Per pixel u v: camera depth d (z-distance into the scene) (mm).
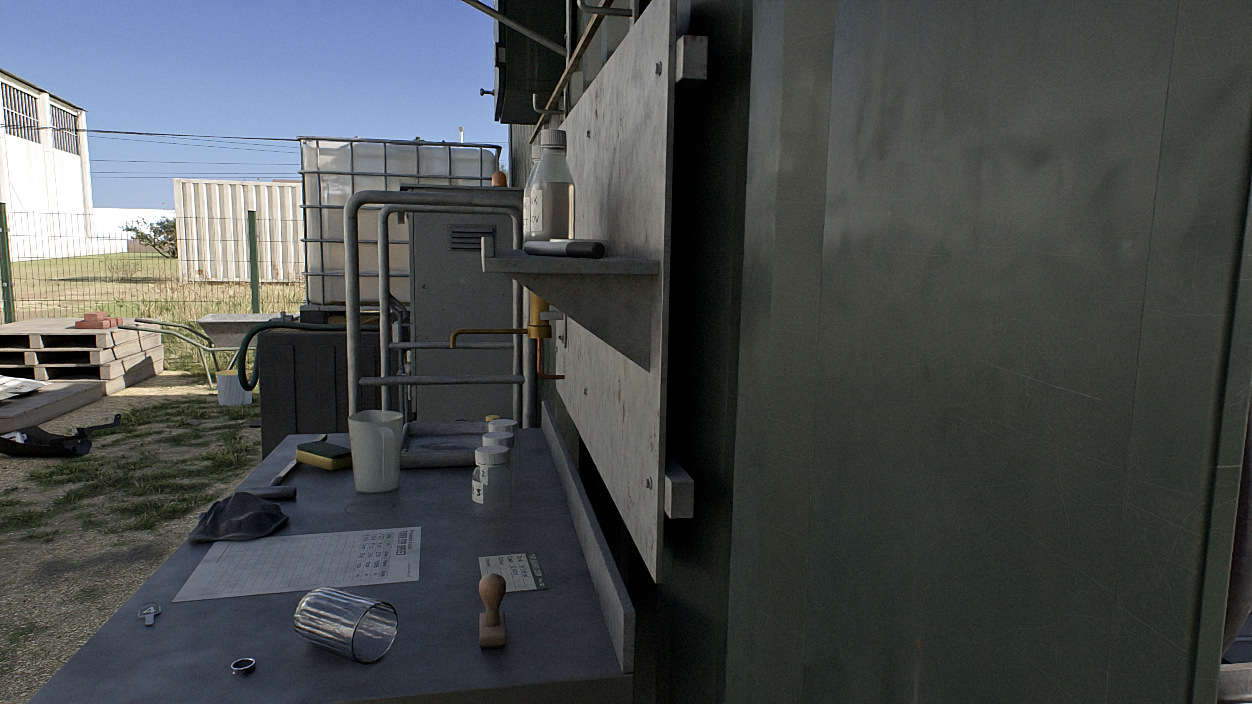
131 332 7133
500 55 2110
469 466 1643
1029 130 328
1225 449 244
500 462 1334
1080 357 301
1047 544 319
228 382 6337
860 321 471
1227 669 908
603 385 1219
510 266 806
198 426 5598
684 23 881
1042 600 322
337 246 4873
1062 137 310
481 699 845
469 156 4950
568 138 1674
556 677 864
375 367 4851
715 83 836
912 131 414
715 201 847
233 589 1063
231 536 1221
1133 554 272
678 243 910
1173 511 257
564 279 856
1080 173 300
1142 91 273
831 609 513
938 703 395
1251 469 440
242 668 863
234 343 7064
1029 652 330
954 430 379
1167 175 258
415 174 4874
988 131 353
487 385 3114
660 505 854
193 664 882
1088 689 299
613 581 939
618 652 894
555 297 857
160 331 6809
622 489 1060
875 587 456
